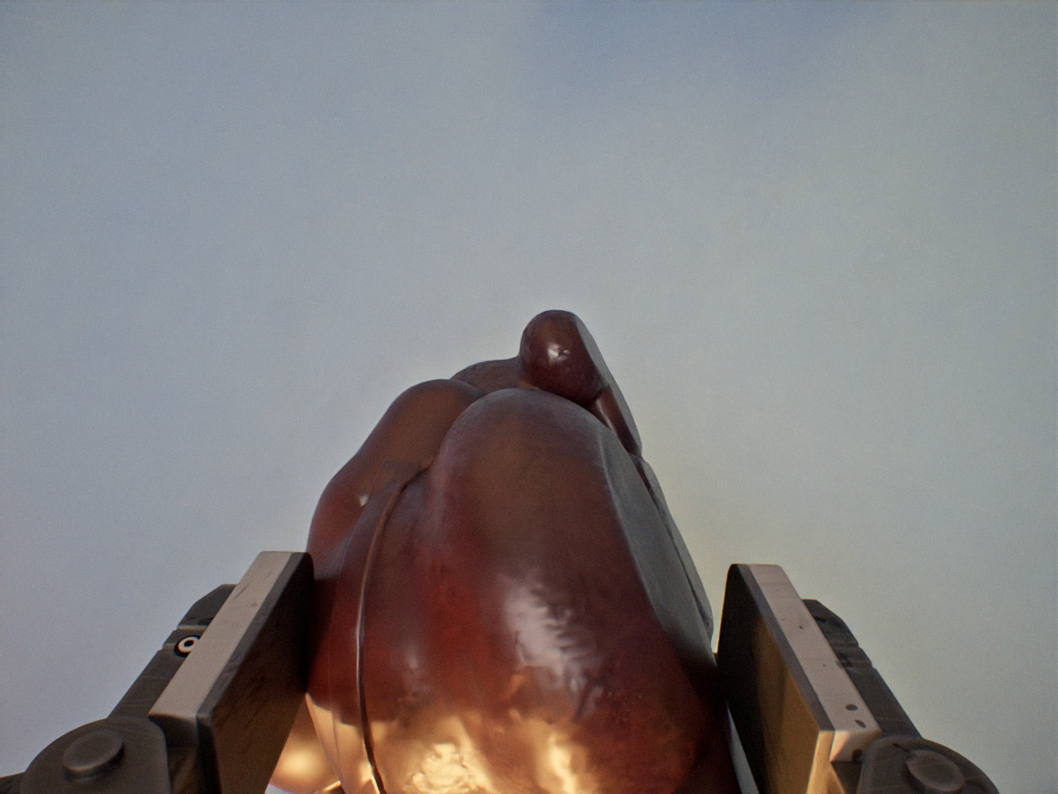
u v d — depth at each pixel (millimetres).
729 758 97
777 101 237
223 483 239
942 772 69
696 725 93
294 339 238
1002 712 242
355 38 236
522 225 238
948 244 238
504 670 88
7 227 237
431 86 236
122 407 239
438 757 96
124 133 237
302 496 240
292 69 236
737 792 94
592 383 138
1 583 240
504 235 238
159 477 239
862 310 238
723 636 115
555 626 87
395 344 238
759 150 237
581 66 236
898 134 237
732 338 239
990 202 238
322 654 106
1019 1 236
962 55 236
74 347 238
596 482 99
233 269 238
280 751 100
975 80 237
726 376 239
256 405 239
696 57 236
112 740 70
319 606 110
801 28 236
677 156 237
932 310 238
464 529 95
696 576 141
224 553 240
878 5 236
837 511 240
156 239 237
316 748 119
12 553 240
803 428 239
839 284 238
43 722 241
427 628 97
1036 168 237
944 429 239
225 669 84
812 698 82
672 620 101
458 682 94
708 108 237
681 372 239
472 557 93
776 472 240
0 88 236
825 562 240
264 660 93
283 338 238
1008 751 242
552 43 236
